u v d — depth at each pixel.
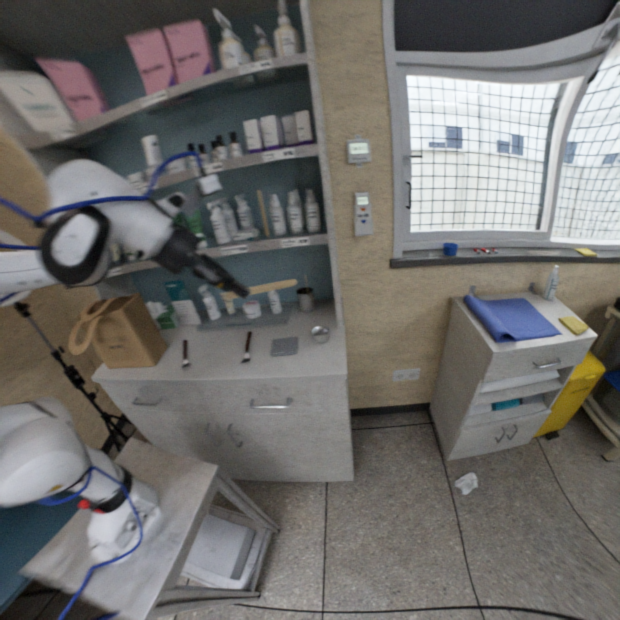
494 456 1.219
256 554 0.848
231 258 1.003
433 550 0.879
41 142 0.534
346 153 0.802
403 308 1.153
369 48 0.587
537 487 0.984
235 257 1.001
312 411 0.844
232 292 0.448
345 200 0.896
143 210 0.302
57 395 1.114
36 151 0.565
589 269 0.978
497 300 1.017
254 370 0.769
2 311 0.883
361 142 0.766
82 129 0.520
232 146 0.632
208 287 1.080
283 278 1.052
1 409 0.301
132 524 0.432
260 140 0.631
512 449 1.223
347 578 0.831
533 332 0.808
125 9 0.473
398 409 1.563
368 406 1.565
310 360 0.782
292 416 0.864
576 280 1.021
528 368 0.820
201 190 0.350
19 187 0.797
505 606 0.658
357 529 1.033
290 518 1.107
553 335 0.778
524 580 0.698
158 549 0.429
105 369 0.833
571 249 1.002
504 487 1.051
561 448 1.116
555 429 1.201
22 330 0.955
